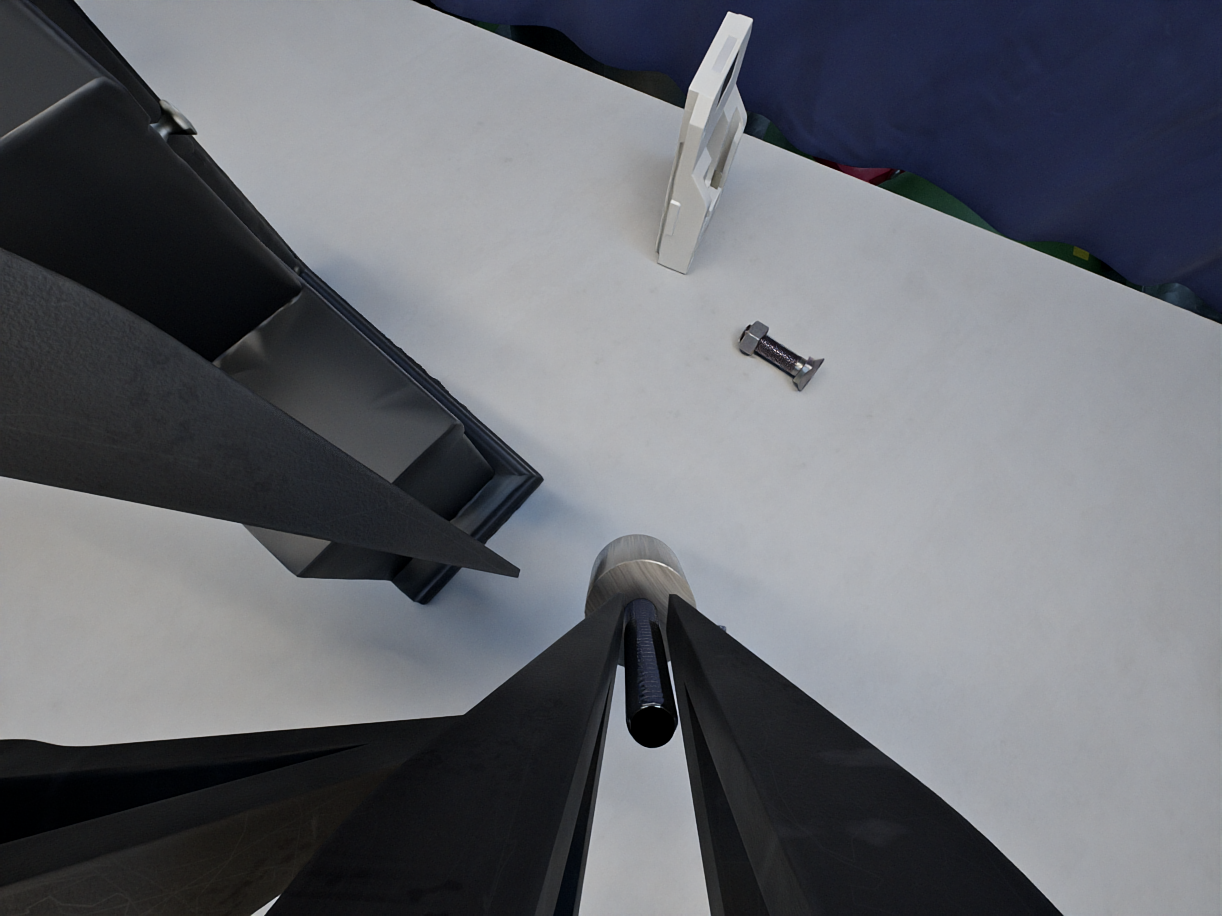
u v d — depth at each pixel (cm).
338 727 7.9
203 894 5.1
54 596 29.0
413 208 37.6
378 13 42.3
